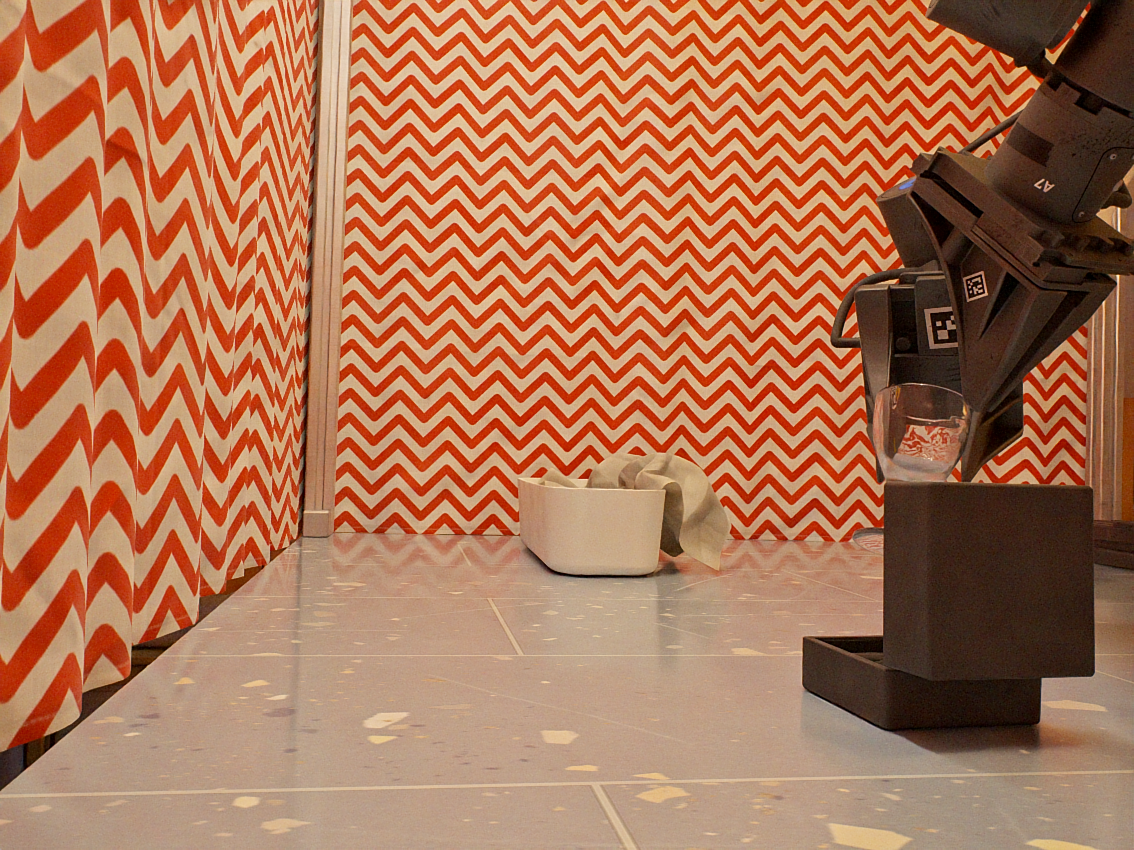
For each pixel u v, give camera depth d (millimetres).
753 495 1184
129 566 396
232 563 695
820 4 1209
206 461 611
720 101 1187
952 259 518
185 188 494
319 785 277
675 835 249
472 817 256
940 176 502
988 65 1242
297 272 940
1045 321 486
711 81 1188
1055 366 1248
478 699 379
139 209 398
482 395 1136
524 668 436
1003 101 1251
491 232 1141
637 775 294
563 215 1150
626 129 1171
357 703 367
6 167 260
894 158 1220
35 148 304
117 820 247
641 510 766
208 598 2013
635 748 322
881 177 1214
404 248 1118
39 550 311
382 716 350
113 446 384
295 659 440
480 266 1138
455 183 1130
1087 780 303
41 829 240
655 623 564
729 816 263
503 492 1140
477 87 1140
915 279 625
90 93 330
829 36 1208
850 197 1205
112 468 384
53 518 317
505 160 1146
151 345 465
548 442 1143
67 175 319
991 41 455
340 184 1074
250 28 699
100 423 377
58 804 257
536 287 1148
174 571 494
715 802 273
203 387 524
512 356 1144
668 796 277
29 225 303
